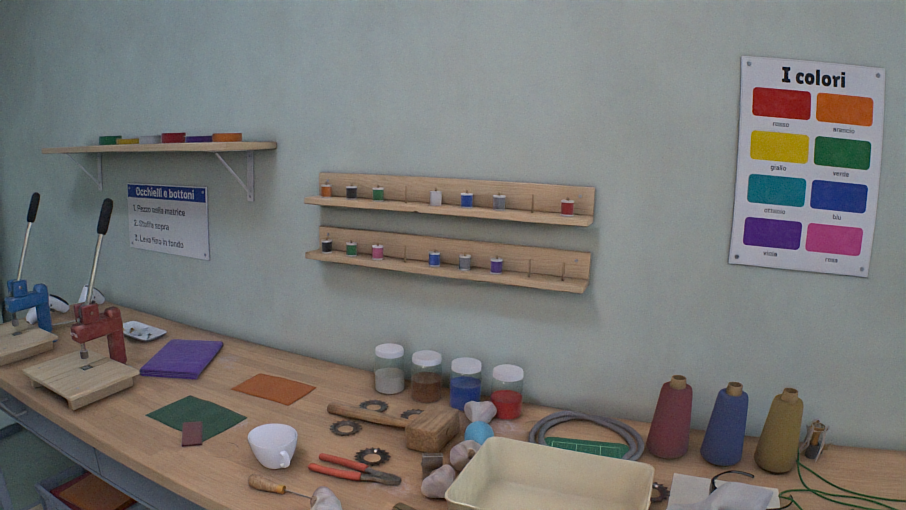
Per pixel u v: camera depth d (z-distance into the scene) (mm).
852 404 1017
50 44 1931
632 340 1203
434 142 1318
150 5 1646
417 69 1306
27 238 1434
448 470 940
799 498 868
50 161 2018
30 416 1225
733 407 981
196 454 1013
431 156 1326
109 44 1759
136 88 1720
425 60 1294
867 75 915
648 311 1180
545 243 1250
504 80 1228
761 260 1062
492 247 1288
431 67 1291
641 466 887
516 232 1273
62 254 2066
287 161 1496
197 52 1581
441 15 1261
